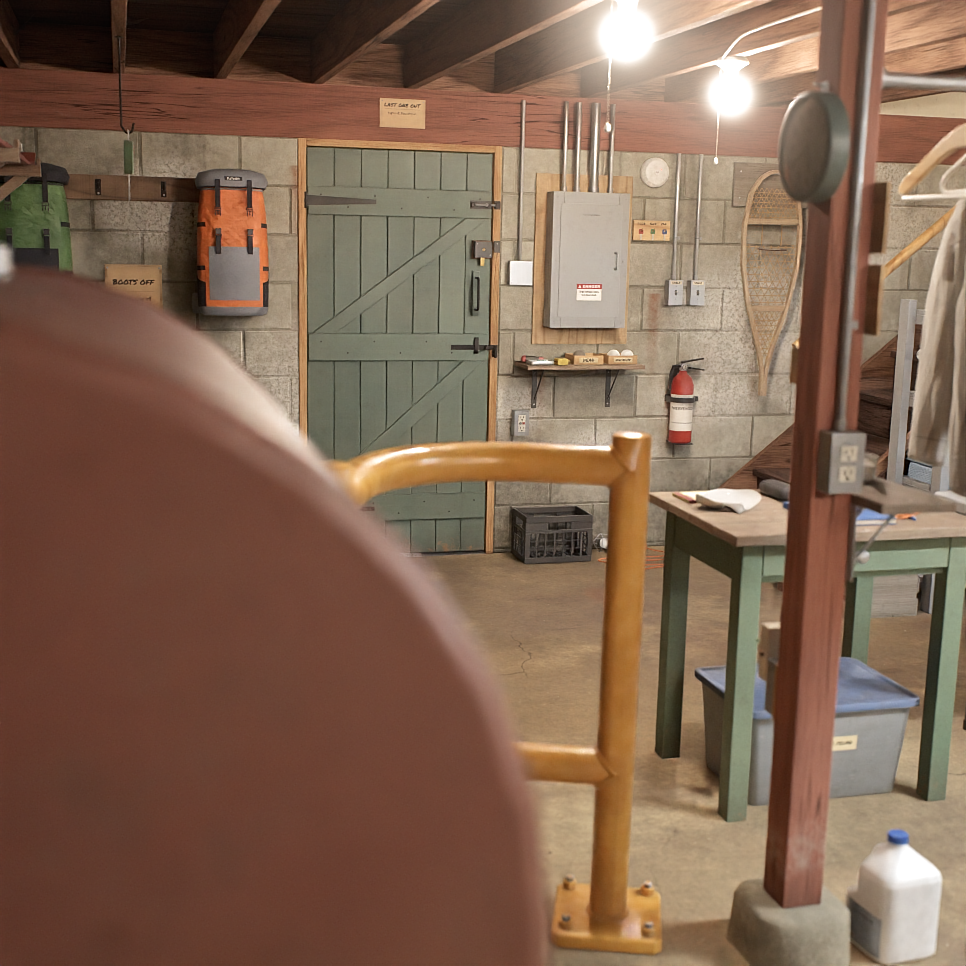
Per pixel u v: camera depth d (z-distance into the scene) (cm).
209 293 528.4
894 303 647.8
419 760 68.4
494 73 580.7
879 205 243.2
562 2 366.9
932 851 322.6
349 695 66.7
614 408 619.3
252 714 65.5
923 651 481.8
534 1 391.2
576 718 406.8
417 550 608.0
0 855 63.5
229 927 67.3
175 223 551.8
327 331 576.9
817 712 262.2
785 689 264.9
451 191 579.8
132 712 63.9
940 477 520.6
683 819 337.4
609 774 274.4
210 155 550.5
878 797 353.5
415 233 580.6
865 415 631.6
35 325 65.5
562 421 613.6
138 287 551.3
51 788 63.5
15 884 64.0
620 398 619.1
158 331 94.8
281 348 572.9
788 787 264.8
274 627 65.0
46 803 63.6
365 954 69.6
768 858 274.1
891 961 270.7
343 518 65.0
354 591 65.7
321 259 571.9
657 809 343.0
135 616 63.1
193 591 63.6
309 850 67.7
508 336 599.0
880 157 631.2
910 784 362.5
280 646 65.3
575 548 601.7
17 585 61.4
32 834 63.7
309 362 578.8
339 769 67.3
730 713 331.9
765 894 274.8
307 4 473.1
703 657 469.2
